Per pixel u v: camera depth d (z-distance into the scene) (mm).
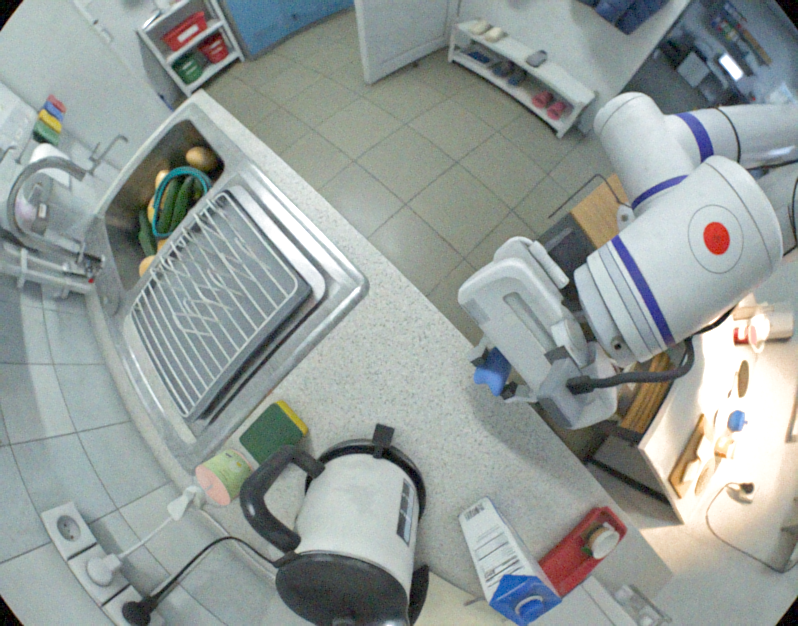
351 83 1442
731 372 479
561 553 336
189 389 377
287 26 1383
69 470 161
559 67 1112
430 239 1301
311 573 147
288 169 424
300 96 1433
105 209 425
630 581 310
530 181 1347
